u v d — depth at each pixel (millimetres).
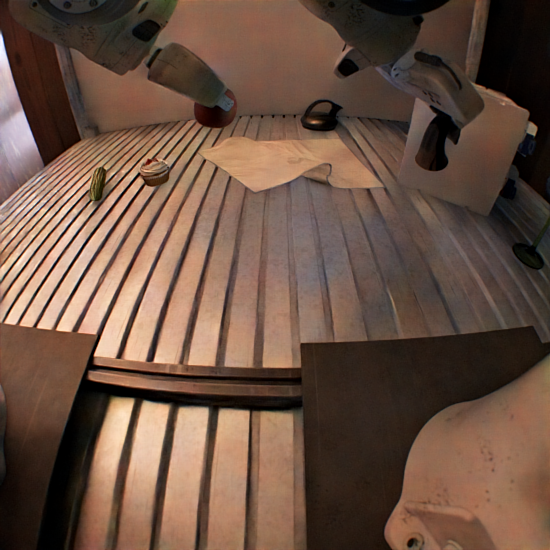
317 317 331
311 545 142
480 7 578
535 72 757
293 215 482
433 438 171
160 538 163
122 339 310
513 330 259
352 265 394
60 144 1085
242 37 773
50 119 988
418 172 521
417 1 138
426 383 228
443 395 218
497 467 95
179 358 293
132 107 930
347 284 367
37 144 1067
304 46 794
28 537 117
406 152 510
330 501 165
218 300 352
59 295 358
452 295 347
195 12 701
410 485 158
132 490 191
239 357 295
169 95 910
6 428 182
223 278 379
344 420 211
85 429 227
